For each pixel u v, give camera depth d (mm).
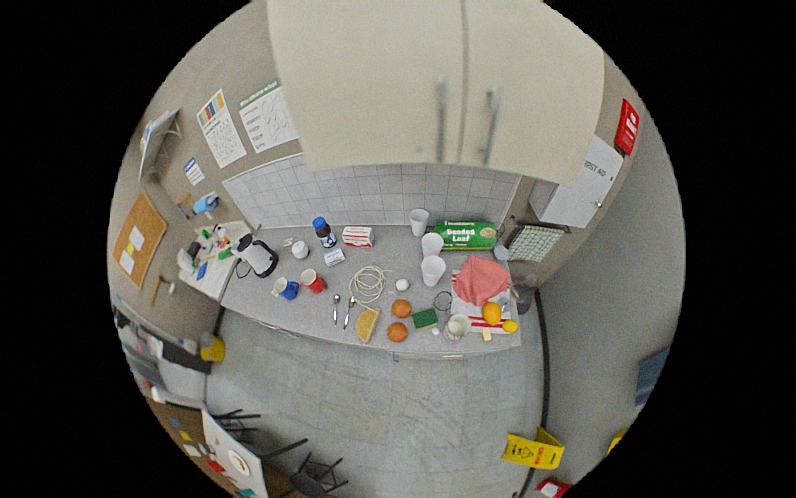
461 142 309
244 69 231
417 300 707
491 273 718
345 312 698
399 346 608
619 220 450
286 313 702
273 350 1382
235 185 734
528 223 823
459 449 795
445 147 323
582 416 340
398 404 1112
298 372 1270
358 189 780
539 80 142
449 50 153
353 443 892
